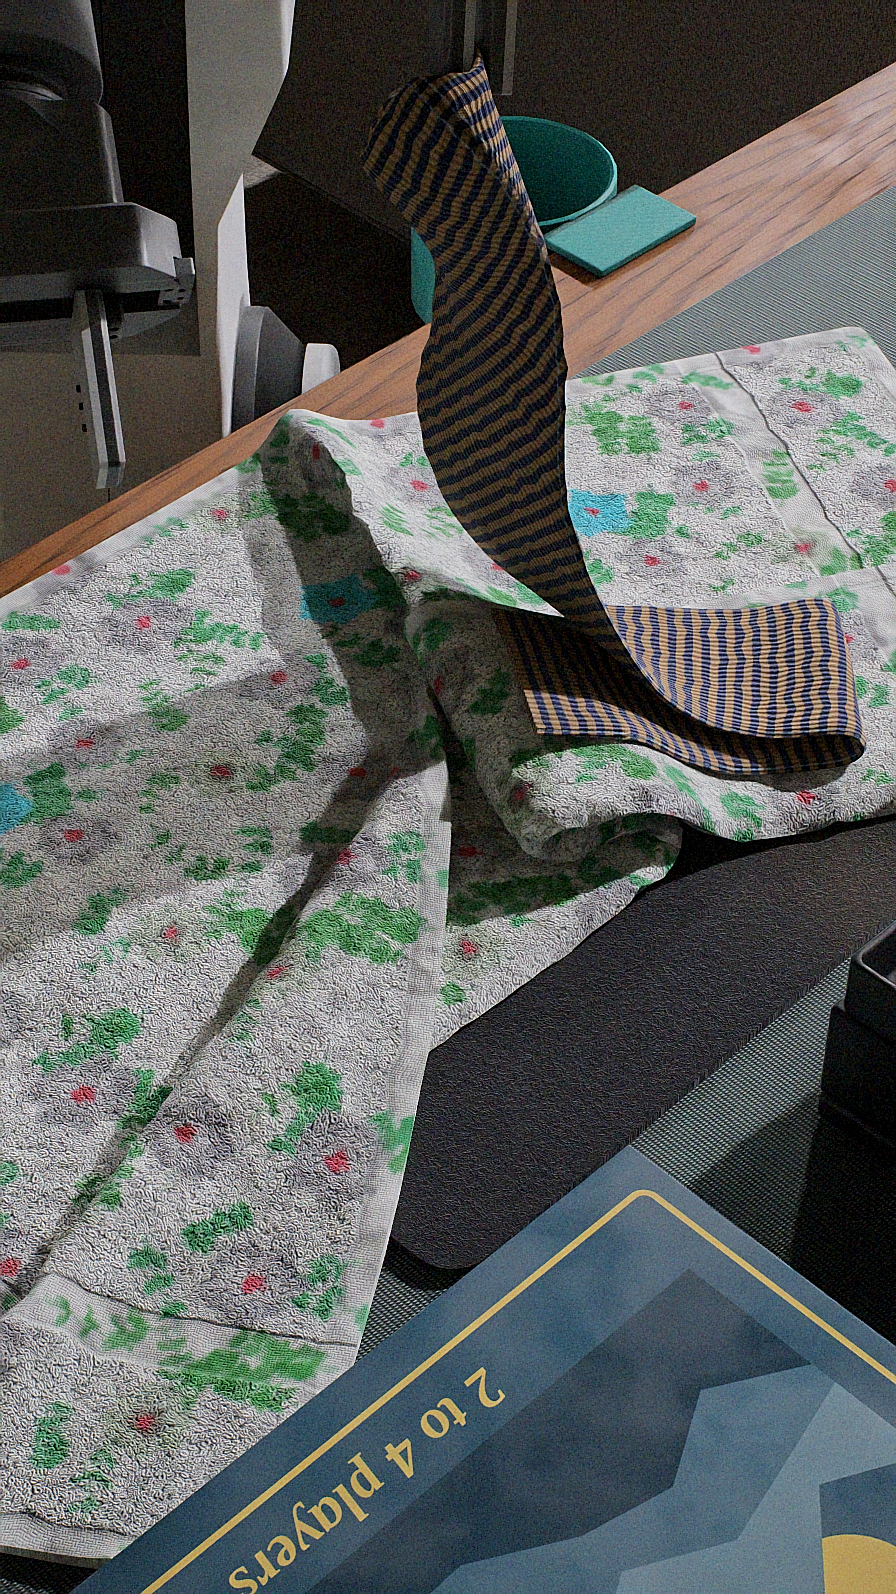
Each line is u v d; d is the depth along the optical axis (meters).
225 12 1.123
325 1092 0.876
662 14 1.968
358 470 1.086
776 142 1.299
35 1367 0.807
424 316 1.298
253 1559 0.730
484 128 0.849
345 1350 0.822
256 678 1.024
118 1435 0.801
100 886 0.948
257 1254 0.846
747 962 0.932
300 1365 0.819
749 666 1.013
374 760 0.992
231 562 1.075
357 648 1.034
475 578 1.052
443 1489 0.745
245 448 1.133
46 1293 0.819
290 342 1.297
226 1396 0.811
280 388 1.271
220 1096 0.869
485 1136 0.879
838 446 1.123
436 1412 0.762
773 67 1.917
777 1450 0.754
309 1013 0.892
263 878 0.951
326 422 1.123
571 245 1.229
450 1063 0.900
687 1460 0.752
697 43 1.956
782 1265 0.797
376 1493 0.744
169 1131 0.862
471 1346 0.777
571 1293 0.790
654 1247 0.801
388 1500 0.742
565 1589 0.725
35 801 0.981
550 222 1.242
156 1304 0.832
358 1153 0.867
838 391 1.154
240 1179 0.858
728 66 1.945
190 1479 0.791
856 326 1.194
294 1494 0.743
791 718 0.988
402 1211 0.858
